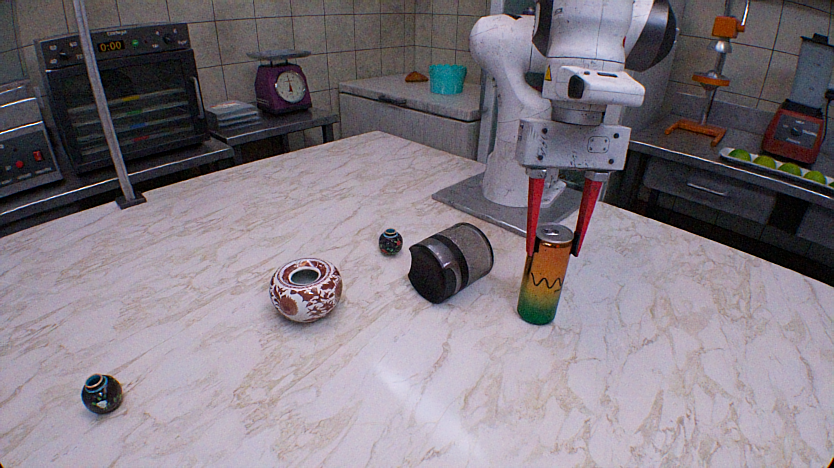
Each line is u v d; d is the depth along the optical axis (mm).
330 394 480
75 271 678
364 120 2260
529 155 474
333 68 2284
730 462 392
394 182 1044
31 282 643
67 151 1187
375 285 666
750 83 1495
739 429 427
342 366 518
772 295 646
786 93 1413
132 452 397
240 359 523
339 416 454
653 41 472
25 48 1260
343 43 2269
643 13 466
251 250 753
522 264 726
